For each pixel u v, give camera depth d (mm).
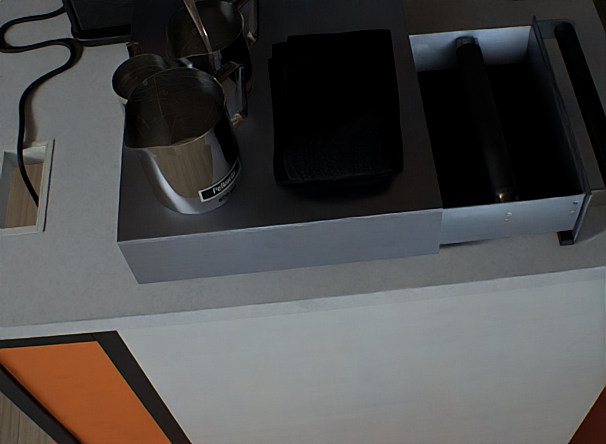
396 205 813
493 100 903
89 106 1048
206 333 935
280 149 848
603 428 1675
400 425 1263
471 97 908
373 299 894
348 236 836
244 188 836
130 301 895
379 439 1314
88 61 1091
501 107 961
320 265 881
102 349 973
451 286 884
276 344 974
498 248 899
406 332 975
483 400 1202
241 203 826
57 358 987
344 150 801
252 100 896
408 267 895
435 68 1000
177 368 1012
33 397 1086
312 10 963
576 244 895
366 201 818
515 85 982
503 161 854
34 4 1162
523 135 942
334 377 1074
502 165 850
